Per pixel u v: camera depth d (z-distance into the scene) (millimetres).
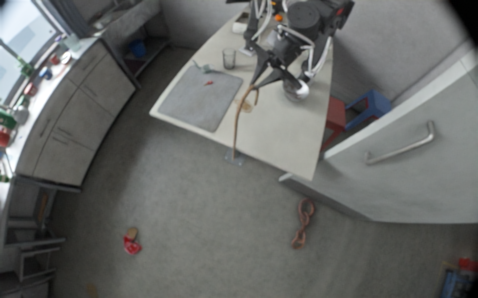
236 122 395
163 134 1446
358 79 1135
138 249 1153
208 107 656
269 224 1214
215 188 1303
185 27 1448
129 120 1509
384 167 402
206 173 1337
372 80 1037
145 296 1042
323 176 755
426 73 568
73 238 1168
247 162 1354
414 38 453
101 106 1188
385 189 502
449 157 170
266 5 824
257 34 610
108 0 882
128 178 1340
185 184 1317
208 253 1163
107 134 1478
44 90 673
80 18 701
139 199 1287
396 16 434
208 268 1128
